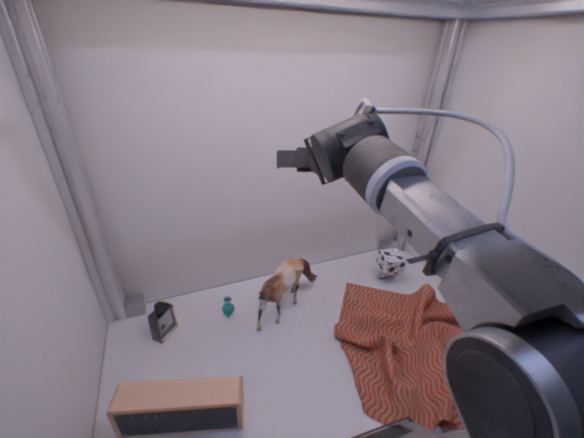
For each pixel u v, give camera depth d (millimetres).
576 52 517
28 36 424
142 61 519
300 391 571
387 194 255
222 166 659
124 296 718
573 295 164
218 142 631
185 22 516
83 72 496
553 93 555
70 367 455
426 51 714
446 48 695
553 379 135
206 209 692
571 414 130
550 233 595
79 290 548
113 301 669
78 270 560
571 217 559
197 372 597
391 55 686
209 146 628
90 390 519
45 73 449
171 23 510
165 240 690
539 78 572
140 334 669
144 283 721
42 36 450
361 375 588
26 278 373
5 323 316
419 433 342
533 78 581
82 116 523
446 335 667
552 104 559
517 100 612
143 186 616
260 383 582
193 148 618
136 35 500
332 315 735
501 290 164
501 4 584
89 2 460
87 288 593
